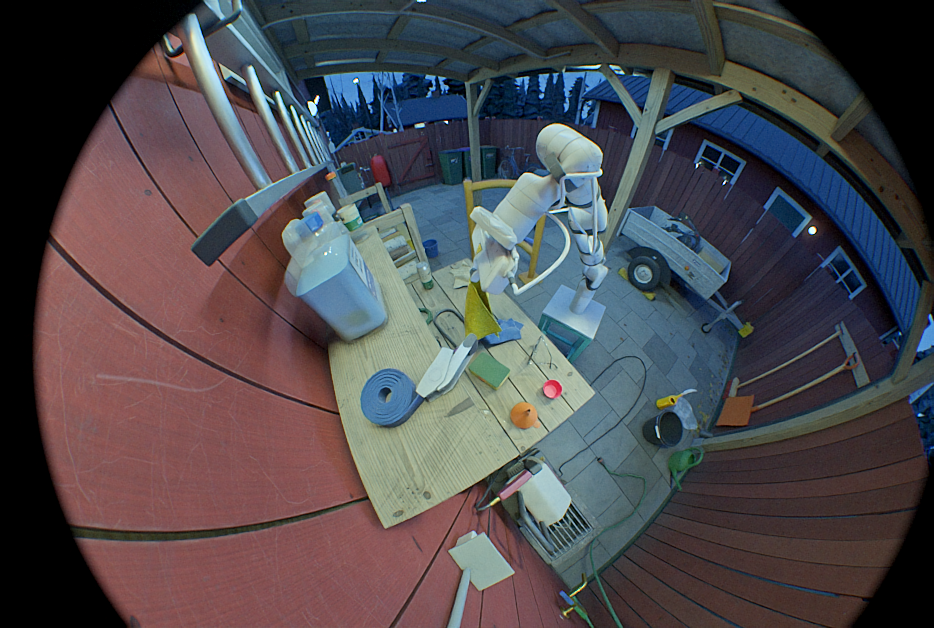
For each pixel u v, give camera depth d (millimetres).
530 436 591
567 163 179
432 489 201
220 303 96
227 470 56
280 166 251
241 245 133
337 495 156
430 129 3008
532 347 749
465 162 3836
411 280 1079
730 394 1160
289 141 303
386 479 204
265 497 76
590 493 1139
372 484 199
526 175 225
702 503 683
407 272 1076
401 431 236
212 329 82
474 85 951
